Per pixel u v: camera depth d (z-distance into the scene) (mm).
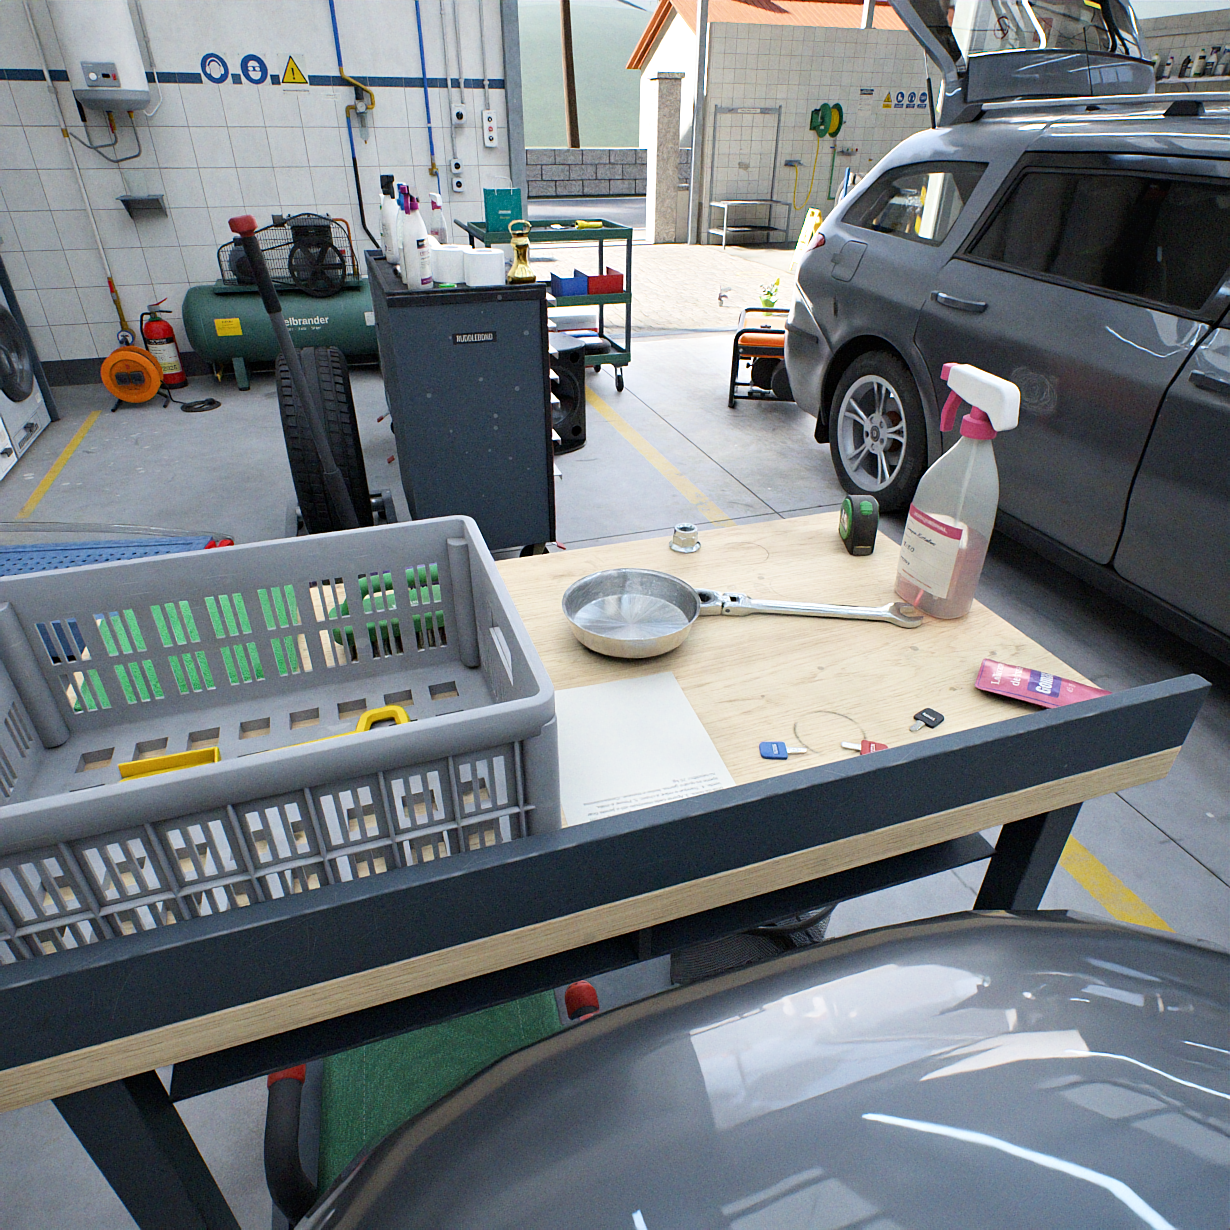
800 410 4514
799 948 524
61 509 3315
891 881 829
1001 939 445
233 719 732
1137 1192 298
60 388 4807
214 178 4580
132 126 4352
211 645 711
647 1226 304
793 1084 357
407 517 3266
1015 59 3043
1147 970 408
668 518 3271
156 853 460
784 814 588
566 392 3886
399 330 2269
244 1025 517
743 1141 332
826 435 3648
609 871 557
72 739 707
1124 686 2307
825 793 591
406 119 4732
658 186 10380
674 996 463
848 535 1043
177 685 719
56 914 464
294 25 4356
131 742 704
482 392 2433
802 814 595
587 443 4031
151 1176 623
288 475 3646
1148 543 2163
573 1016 1032
